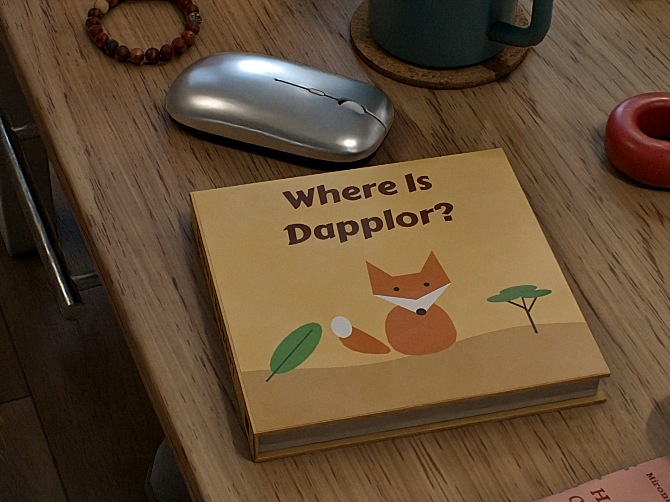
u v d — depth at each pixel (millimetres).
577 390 711
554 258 754
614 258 781
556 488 682
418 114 857
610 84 877
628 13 924
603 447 698
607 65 889
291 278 742
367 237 762
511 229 767
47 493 1212
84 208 803
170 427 708
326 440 695
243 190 785
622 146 811
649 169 807
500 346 714
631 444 699
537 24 835
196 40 901
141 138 841
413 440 699
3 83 1276
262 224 768
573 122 854
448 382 698
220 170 823
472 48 868
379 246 758
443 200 781
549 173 825
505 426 705
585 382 709
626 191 816
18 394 1281
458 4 846
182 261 776
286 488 680
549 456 694
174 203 805
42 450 1241
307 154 818
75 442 1247
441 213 775
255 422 681
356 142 815
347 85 838
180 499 1167
